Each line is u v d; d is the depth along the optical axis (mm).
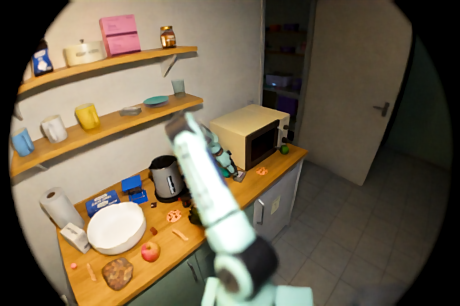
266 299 428
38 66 552
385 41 1547
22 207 753
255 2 1303
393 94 1680
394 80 1626
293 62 3016
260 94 1716
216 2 1101
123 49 791
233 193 1078
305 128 2619
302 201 2176
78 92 800
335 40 1888
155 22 916
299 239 1784
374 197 2153
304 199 2200
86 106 785
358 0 1552
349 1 1617
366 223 1868
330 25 1858
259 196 1177
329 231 1831
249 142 1106
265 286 436
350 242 1712
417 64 2240
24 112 661
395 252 1566
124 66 900
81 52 621
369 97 1864
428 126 2451
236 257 398
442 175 2356
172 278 852
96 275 702
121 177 1107
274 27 2813
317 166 2699
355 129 2107
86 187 976
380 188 2267
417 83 2345
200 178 478
